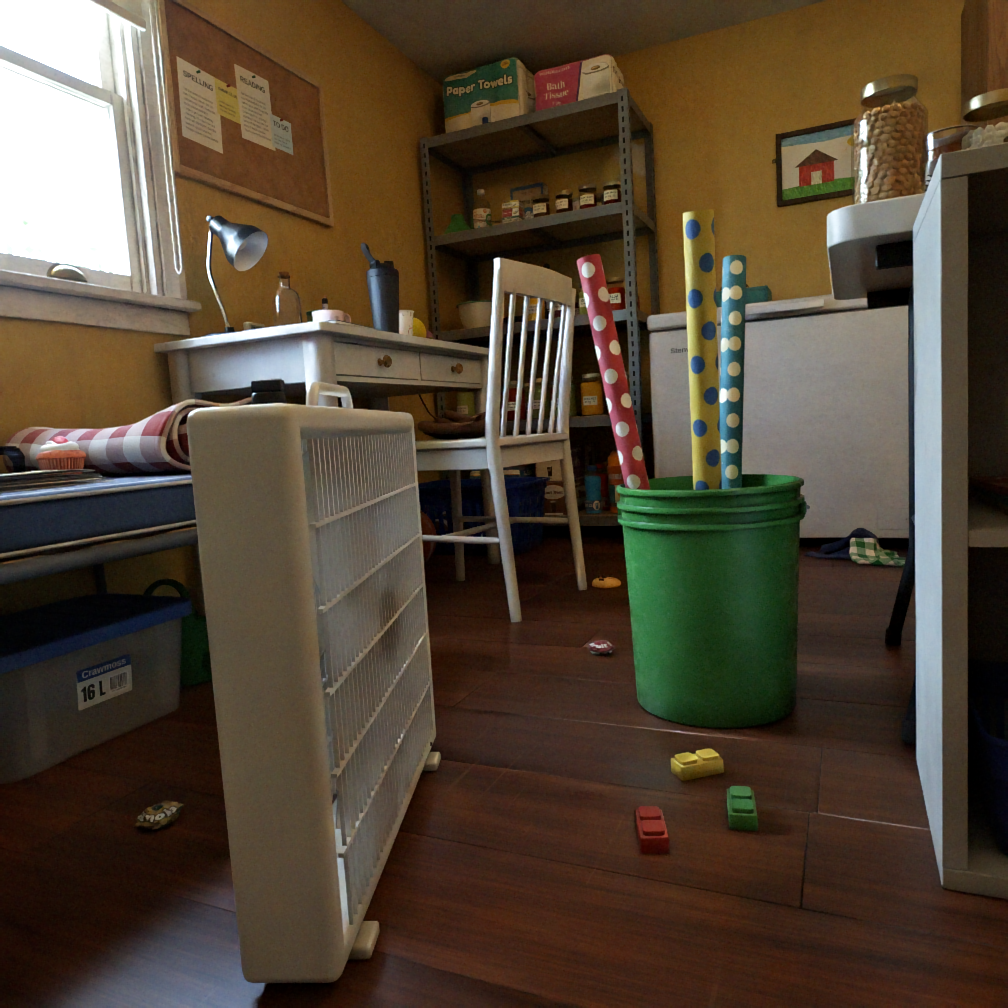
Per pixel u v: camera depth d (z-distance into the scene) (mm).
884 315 2420
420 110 3269
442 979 666
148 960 714
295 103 2499
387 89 3033
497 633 1776
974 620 969
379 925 745
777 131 3038
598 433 3487
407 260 3154
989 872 734
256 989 668
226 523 609
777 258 3092
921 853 809
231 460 603
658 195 3255
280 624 614
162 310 1999
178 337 2064
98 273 1889
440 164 3425
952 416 699
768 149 3059
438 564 2744
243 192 2265
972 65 2514
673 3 2883
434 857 858
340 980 672
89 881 852
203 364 1954
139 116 1959
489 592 2223
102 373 1851
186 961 709
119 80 1970
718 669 1147
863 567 2257
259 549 609
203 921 768
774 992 628
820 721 1166
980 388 937
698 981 646
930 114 2821
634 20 2987
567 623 1827
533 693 1365
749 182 3102
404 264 3132
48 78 1778
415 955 699
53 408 1735
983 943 670
